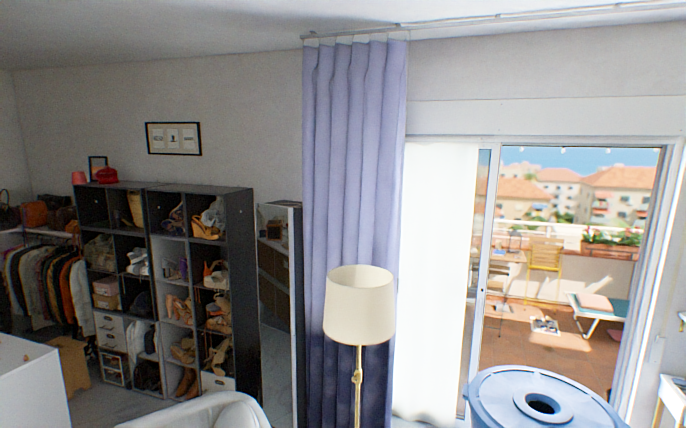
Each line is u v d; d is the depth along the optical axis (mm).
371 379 2471
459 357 2741
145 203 2831
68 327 3463
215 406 2191
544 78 2156
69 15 1924
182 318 3089
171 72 2991
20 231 3778
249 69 2760
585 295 4509
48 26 2123
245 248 2863
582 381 3499
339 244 2365
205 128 2995
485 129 2314
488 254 2532
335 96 2168
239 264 2807
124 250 3099
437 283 2663
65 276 3287
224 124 2929
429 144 2511
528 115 2220
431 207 2565
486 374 2139
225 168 3012
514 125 2256
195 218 2723
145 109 3154
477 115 2312
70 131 3499
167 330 3129
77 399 3197
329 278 1867
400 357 2893
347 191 2257
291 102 2704
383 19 1940
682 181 2043
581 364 3764
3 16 1950
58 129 3545
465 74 2288
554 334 4335
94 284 3210
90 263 3198
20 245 3628
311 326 2568
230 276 2715
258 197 2966
